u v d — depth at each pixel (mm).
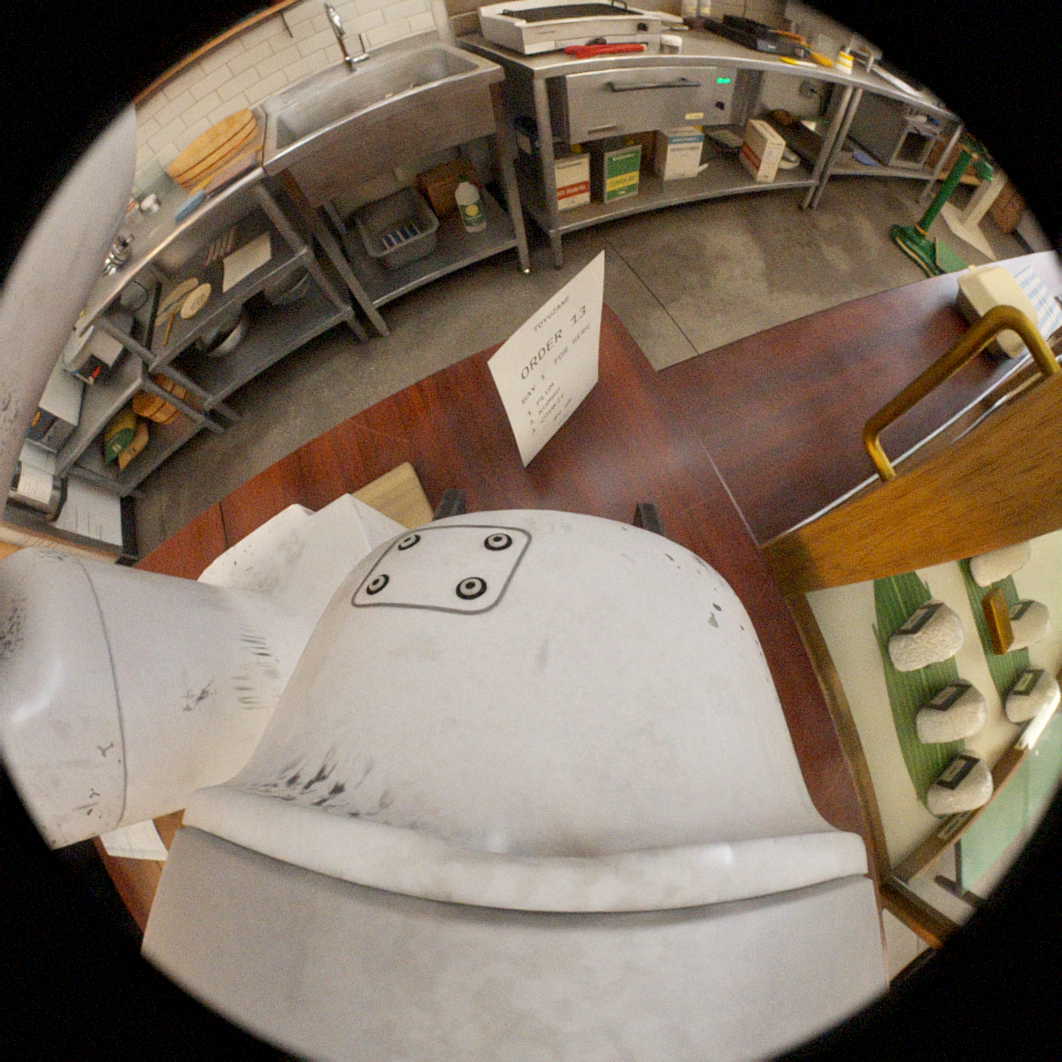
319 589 163
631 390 261
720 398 403
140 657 71
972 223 1429
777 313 1436
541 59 690
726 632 51
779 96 1328
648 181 1385
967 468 105
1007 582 284
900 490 149
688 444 250
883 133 1125
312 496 266
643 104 854
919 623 266
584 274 159
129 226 796
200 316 1047
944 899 765
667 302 1480
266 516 267
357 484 265
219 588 129
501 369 160
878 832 253
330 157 770
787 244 1519
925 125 917
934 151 1257
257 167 686
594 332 211
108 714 55
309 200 862
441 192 1331
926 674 282
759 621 224
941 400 378
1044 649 253
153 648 77
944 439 329
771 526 371
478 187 1382
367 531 174
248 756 104
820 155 1203
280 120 818
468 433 265
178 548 271
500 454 259
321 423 1503
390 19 671
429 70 899
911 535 150
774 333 415
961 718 219
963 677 273
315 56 699
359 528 167
